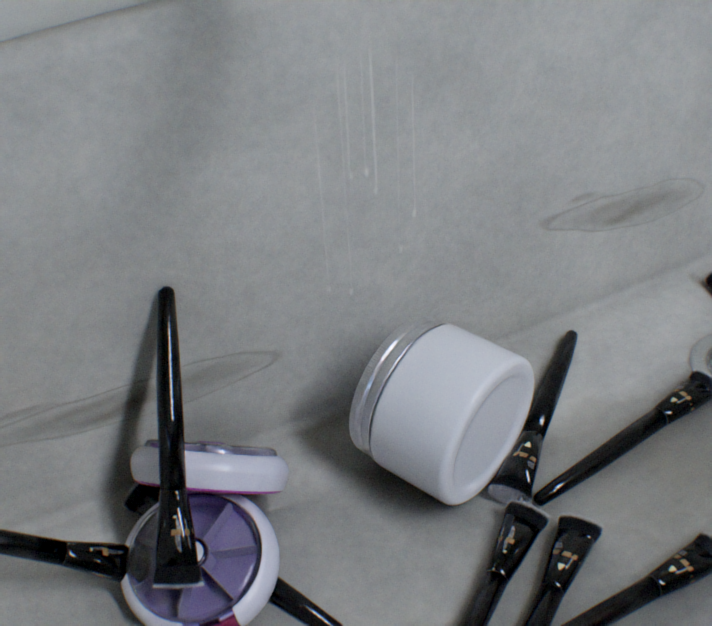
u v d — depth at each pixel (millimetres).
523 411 546
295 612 480
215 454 482
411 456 497
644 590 464
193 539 462
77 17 422
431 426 486
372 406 509
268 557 477
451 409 483
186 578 454
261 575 471
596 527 503
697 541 492
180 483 464
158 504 506
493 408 508
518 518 511
